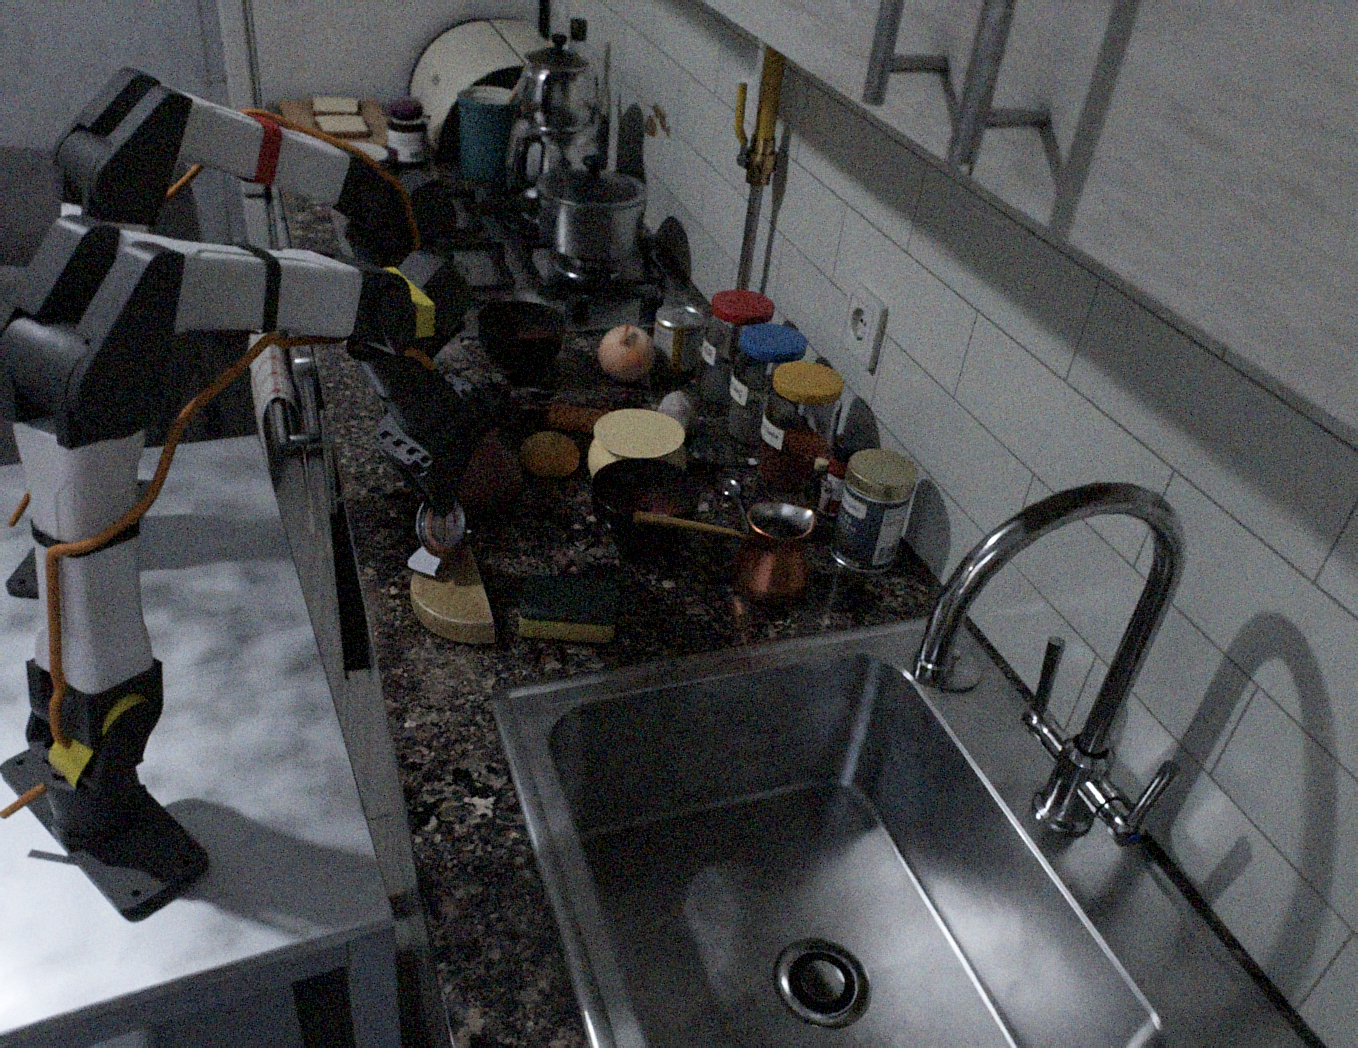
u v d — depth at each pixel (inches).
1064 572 41.76
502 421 57.05
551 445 53.16
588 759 42.91
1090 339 39.05
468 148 83.61
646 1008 39.13
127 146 38.80
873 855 45.53
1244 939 35.60
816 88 55.28
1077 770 37.34
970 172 23.36
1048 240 40.52
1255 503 33.25
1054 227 21.03
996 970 40.32
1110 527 39.18
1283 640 32.87
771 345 54.94
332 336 34.92
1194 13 17.44
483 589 44.24
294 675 41.40
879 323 51.51
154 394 29.02
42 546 30.18
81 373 27.09
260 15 91.18
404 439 41.26
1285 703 33.06
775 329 56.47
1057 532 41.87
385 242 48.90
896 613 47.66
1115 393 38.20
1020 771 40.80
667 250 77.69
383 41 95.35
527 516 50.57
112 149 38.76
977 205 44.20
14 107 114.40
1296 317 16.35
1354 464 30.04
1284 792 33.46
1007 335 43.33
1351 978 32.06
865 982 40.78
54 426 28.94
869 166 51.44
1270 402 32.34
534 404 58.79
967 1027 39.82
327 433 61.86
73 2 111.06
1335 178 15.52
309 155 44.62
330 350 61.13
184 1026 53.81
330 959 33.85
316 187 45.35
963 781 41.47
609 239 69.80
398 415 40.26
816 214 56.73
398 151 84.51
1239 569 34.09
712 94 67.31
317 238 73.03
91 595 30.69
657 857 44.32
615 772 43.79
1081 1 19.70
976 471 46.24
